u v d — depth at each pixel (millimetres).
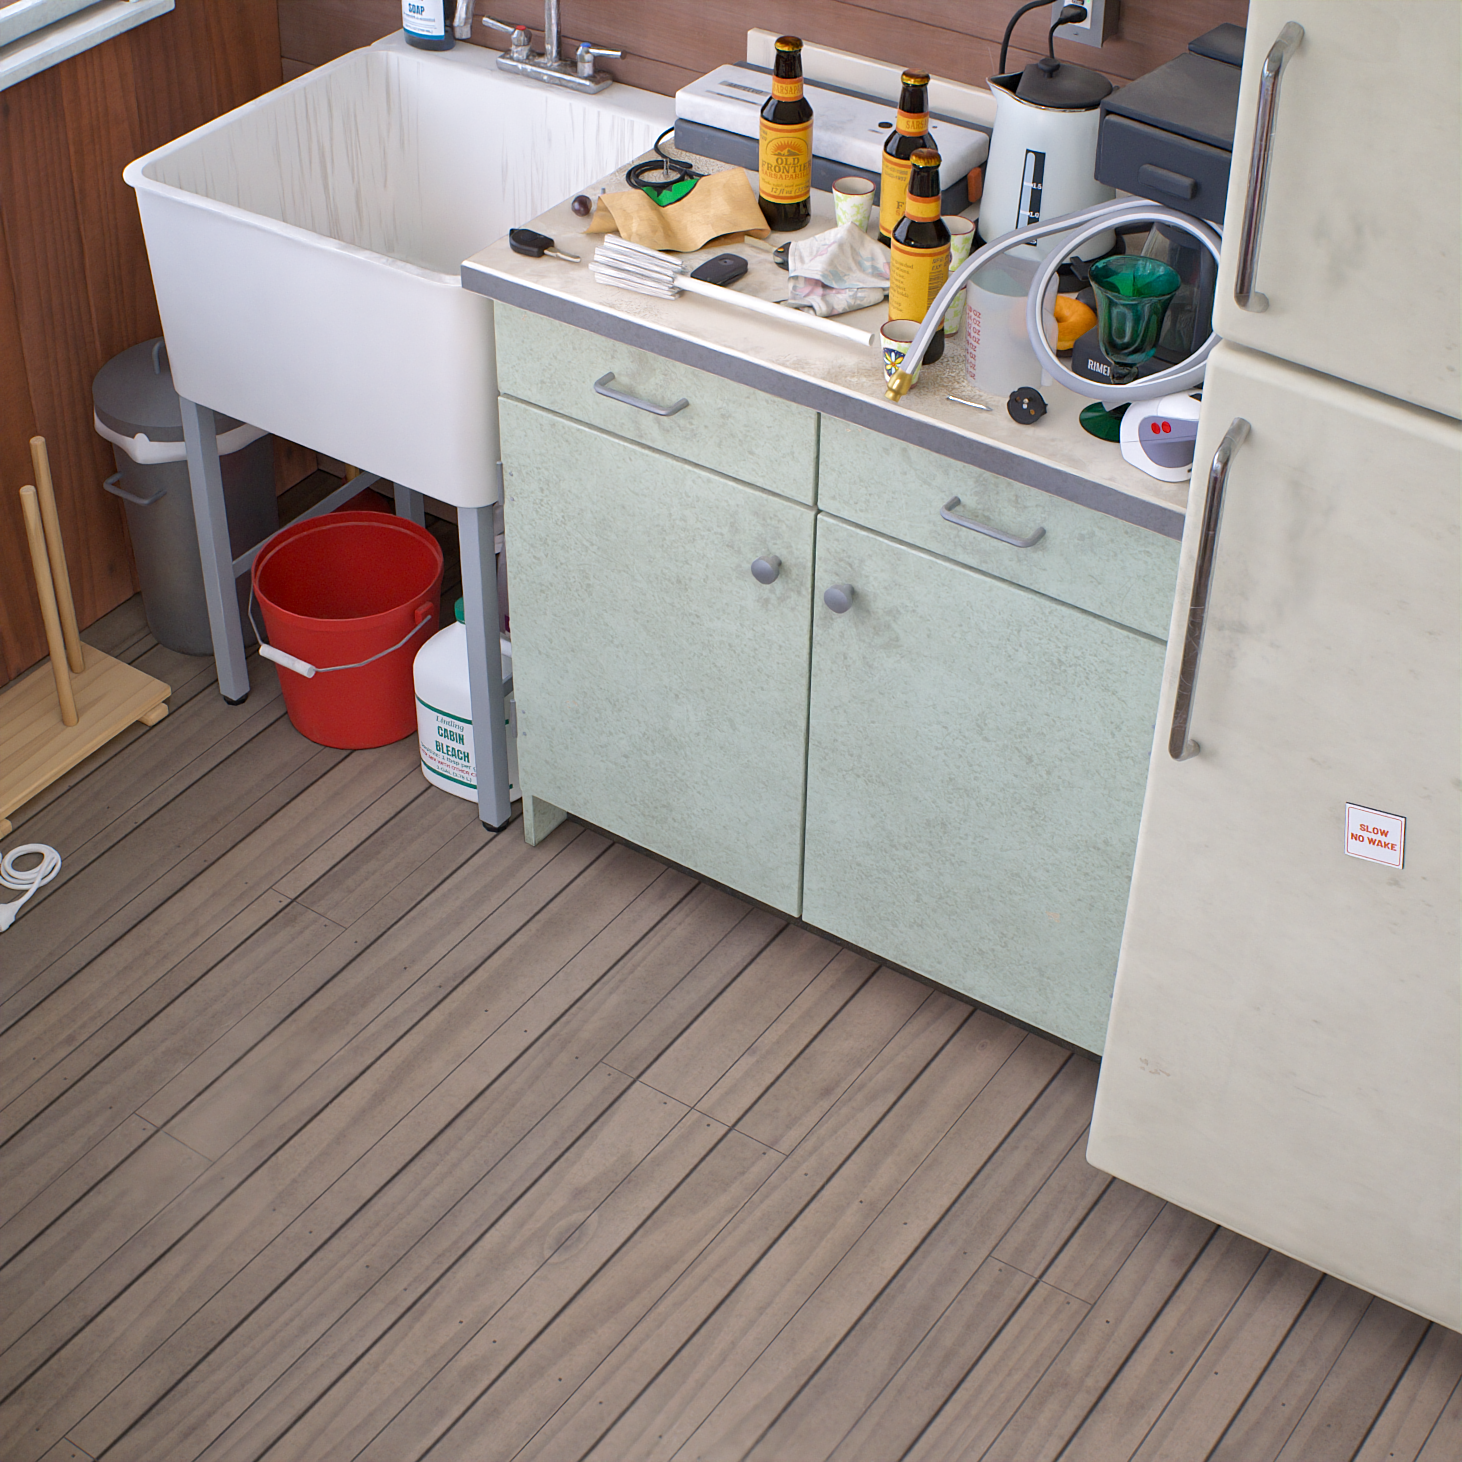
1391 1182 2412
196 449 3208
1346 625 2091
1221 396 2042
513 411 2797
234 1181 2770
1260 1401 2537
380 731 3388
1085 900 2683
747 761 2884
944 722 2664
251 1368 2555
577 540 2851
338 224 3332
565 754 3076
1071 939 2728
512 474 2854
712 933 3124
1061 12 2655
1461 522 1966
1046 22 2761
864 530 2588
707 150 2878
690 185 2740
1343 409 1977
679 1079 2919
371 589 3502
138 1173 2774
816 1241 2721
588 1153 2822
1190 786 2294
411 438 2913
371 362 2876
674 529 2747
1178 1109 2538
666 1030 2985
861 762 2773
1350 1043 2346
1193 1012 2449
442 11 3210
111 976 3035
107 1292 2629
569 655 2969
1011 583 2515
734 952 3097
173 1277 2652
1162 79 2342
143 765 3372
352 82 3251
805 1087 2912
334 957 3075
